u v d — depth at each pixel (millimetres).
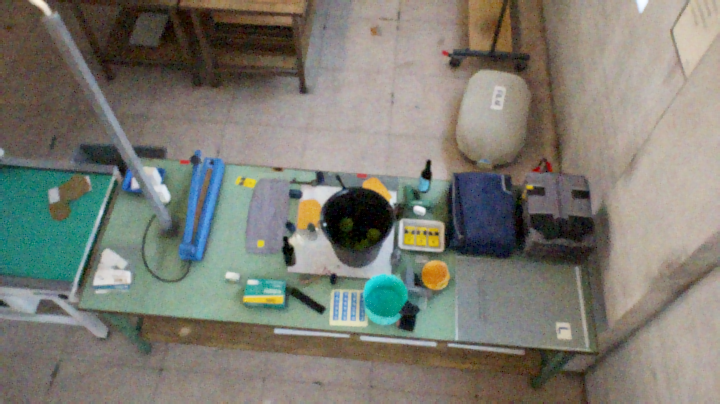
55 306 3265
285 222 2695
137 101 4058
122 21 4194
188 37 4109
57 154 3817
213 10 3477
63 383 3042
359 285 2535
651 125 2508
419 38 4394
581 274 2561
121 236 2657
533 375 2874
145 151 3581
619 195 2498
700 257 1900
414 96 4091
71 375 3064
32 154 3816
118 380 3052
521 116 3710
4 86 4128
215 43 4079
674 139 2051
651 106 2522
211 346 2937
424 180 2691
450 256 2610
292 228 2626
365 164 3784
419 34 4417
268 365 3097
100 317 3232
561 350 2388
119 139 2079
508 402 3001
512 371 2867
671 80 2357
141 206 2741
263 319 2453
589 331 2430
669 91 2367
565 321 2446
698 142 1890
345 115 3998
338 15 4524
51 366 3088
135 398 3004
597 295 2660
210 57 3900
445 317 2460
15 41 4365
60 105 4037
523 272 2564
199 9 3480
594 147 3185
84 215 2714
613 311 2466
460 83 4157
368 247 2551
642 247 2239
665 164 2104
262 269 2574
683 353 2106
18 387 3030
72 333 3184
